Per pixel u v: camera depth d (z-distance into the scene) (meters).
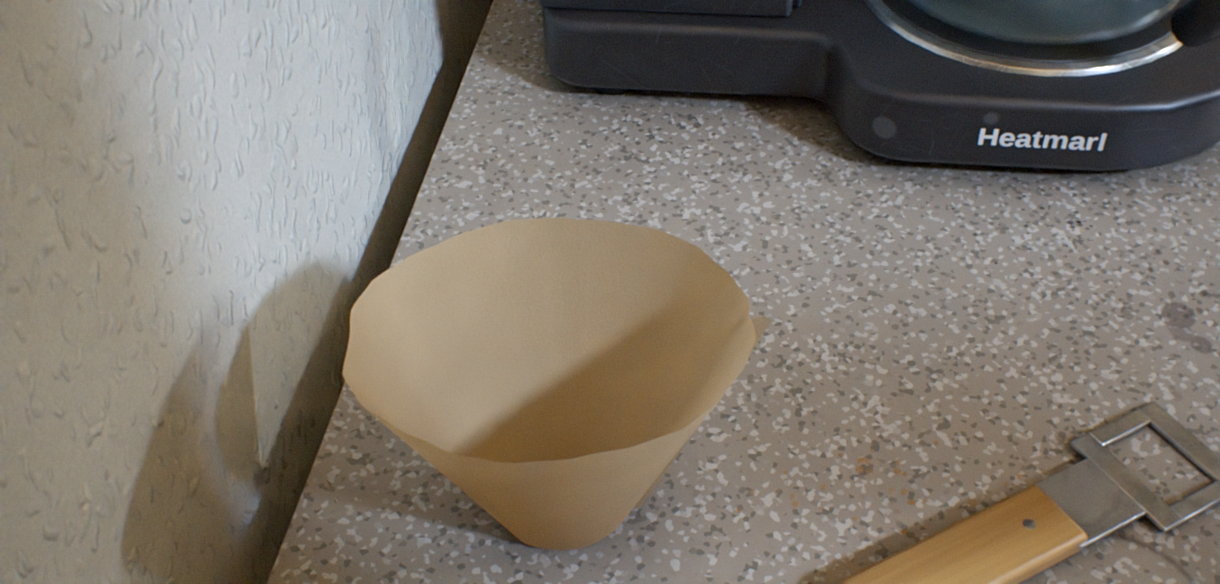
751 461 0.473
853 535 0.450
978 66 0.558
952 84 0.550
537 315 0.447
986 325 0.514
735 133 0.600
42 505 0.343
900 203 0.564
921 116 0.551
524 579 0.442
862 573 0.426
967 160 0.563
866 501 0.459
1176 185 0.567
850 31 0.579
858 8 0.591
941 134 0.556
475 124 0.611
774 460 0.473
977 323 0.515
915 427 0.481
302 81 0.493
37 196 0.329
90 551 0.369
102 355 0.366
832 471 0.468
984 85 0.549
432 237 0.559
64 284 0.344
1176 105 0.540
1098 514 0.447
